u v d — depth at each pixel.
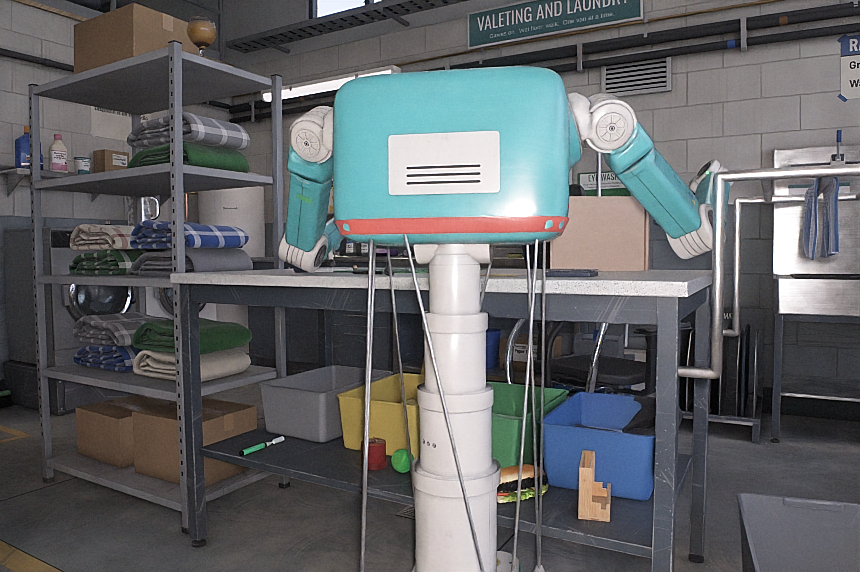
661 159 1.167
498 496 1.506
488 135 1.027
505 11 4.146
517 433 1.635
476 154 1.031
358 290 1.581
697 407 1.794
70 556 1.861
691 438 3.034
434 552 1.133
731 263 3.544
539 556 1.282
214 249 2.274
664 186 1.153
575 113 1.093
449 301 1.131
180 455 2.028
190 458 1.927
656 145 3.721
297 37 4.930
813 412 3.363
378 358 4.106
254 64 5.331
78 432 2.539
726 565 1.788
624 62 3.744
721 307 1.163
